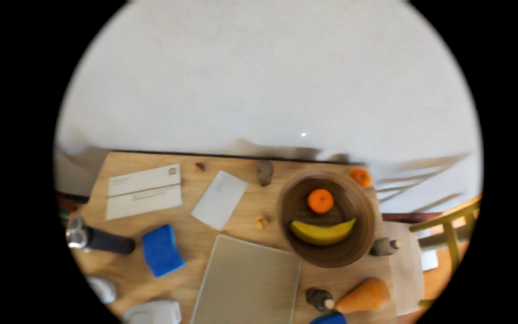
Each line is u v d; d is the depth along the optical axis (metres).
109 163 0.506
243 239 0.436
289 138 0.473
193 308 0.359
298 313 0.367
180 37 0.259
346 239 0.433
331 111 0.387
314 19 0.236
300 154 0.537
